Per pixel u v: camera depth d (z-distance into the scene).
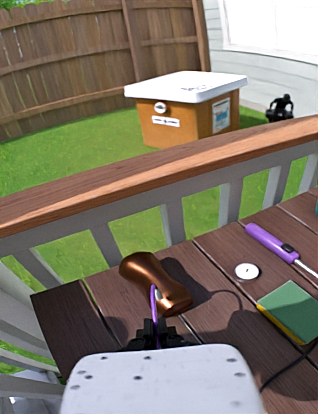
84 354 0.338
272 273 0.428
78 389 0.106
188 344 0.179
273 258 0.454
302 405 0.232
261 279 0.422
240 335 0.344
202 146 0.461
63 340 0.359
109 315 0.395
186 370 0.121
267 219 0.536
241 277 0.417
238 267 0.434
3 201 0.384
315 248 0.458
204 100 1.693
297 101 2.329
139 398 0.095
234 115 2.247
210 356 0.137
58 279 0.514
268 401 0.246
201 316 0.380
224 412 0.079
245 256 0.466
